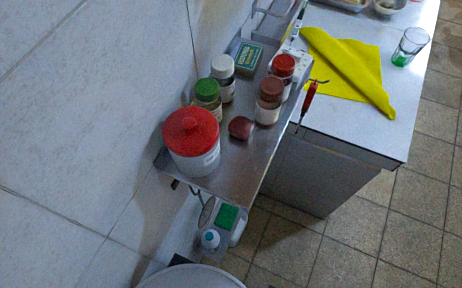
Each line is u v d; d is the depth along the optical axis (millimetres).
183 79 534
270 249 1639
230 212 1381
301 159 1228
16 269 325
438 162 1881
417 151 1918
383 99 1058
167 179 654
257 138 603
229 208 1391
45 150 299
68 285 438
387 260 1611
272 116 581
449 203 1758
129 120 421
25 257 331
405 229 1688
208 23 541
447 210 1738
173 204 765
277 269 1592
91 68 314
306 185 1421
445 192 1789
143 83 418
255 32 817
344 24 1284
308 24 1285
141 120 452
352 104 1089
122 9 323
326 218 1718
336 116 1065
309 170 1281
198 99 540
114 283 601
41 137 288
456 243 1652
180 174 567
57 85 282
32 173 295
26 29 233
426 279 1569
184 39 480
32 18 234
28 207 306
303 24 1285
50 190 327
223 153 588
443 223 1703
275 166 1390
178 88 529
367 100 1092
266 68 690
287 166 1336
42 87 267
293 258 1617
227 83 608
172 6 411
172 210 777
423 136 1969
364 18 1302
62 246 387
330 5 1329
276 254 1627
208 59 607
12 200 284
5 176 267
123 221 529
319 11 1324
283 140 1161
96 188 410
